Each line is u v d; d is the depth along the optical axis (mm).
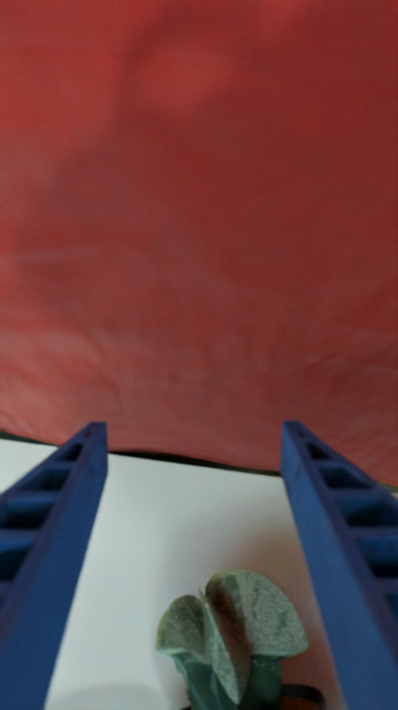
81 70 150
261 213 186
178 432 400
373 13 124
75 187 190
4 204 199
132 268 229
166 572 409
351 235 189
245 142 161
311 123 151
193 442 414
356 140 154
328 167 164
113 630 392
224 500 432
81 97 158
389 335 248
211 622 308
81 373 322
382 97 142
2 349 304
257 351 270
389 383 292
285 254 202
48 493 97
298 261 204
